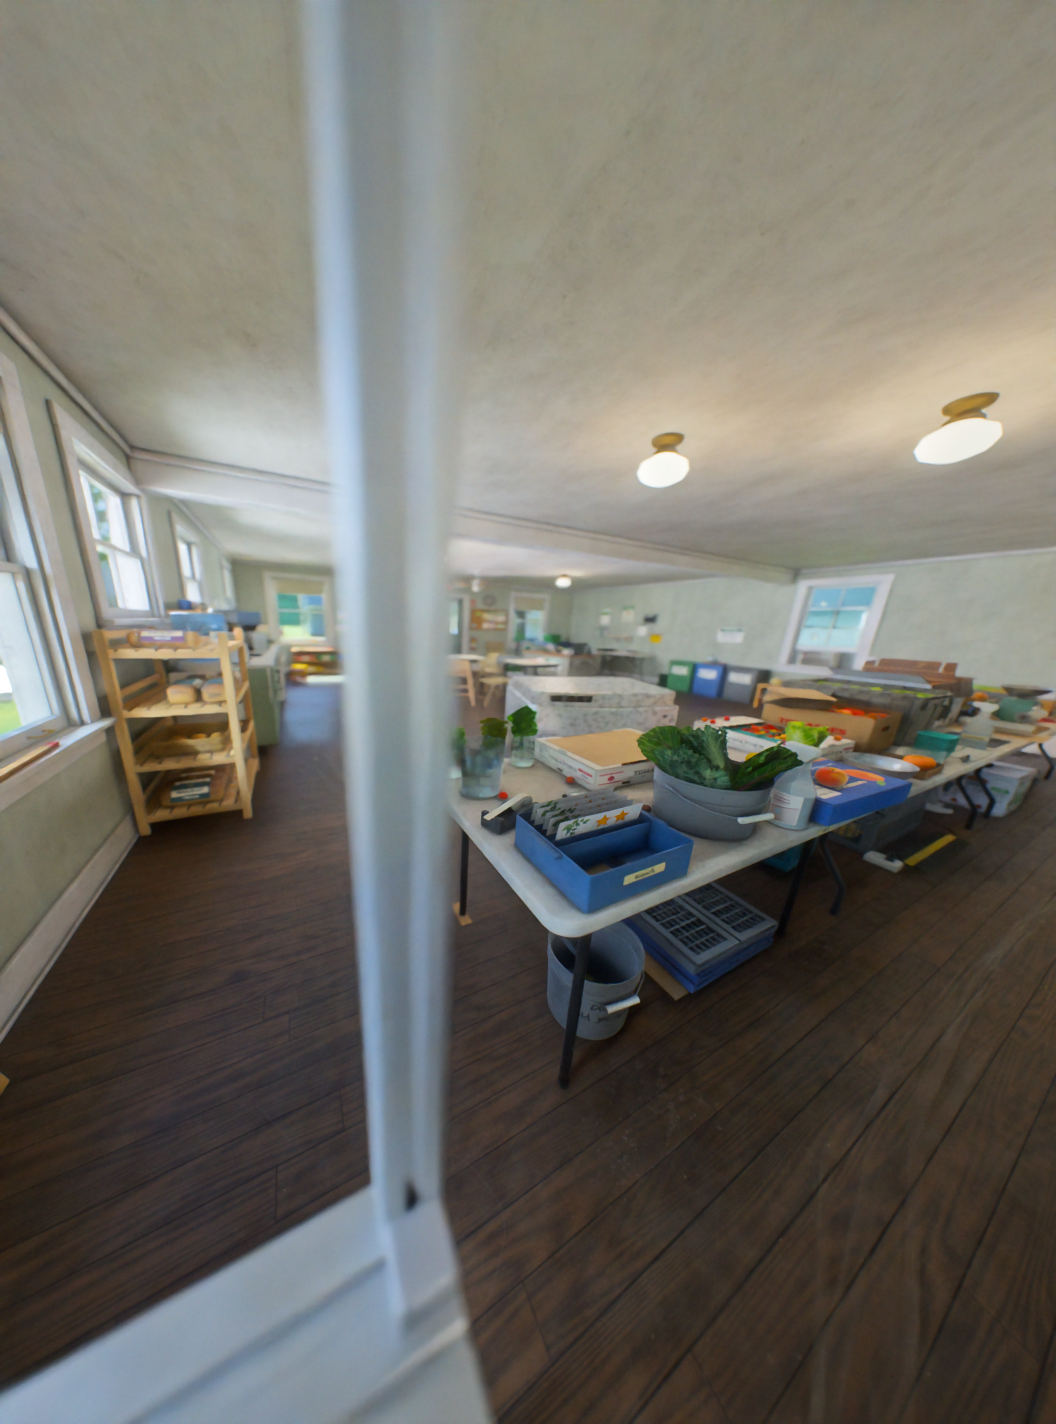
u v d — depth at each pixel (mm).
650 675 7967
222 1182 729
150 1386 216
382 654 154
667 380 1461
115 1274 623
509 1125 827
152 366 1490
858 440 1852
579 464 2239
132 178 846
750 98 684
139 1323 235
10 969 1014
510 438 1958
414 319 134
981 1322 608
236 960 1199
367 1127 815
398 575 156
